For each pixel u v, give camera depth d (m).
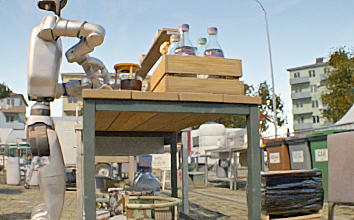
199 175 7.912
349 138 1.734
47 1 1.231
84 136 0.805
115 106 0.840
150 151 2.296
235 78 0.973
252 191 0.916
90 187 0.792
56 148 1.073
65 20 1.115
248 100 0.937
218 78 0.990
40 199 4.543
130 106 0.851
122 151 2.240
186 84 0.925
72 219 3.076
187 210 1.835
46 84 1.161
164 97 0.867
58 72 1.205
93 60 1.303
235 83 0.961
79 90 1.445
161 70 0.964
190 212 3.660
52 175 1.055
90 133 0.811
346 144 1.751
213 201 4.616
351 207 3.023
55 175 1.060
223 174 7.186
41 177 1.046
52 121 1.177
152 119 1.260
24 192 5.392
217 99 0.905
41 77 1.144
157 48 2.265
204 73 0.942
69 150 9.574
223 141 8.112
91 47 1.192
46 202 1.043
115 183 4.200
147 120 1.296
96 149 2.191
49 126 1.166
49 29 1.091
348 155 1.730
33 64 1.132
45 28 1.088
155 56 2.442
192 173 7.900
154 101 0.871
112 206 1.457
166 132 1.770
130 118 1.220
